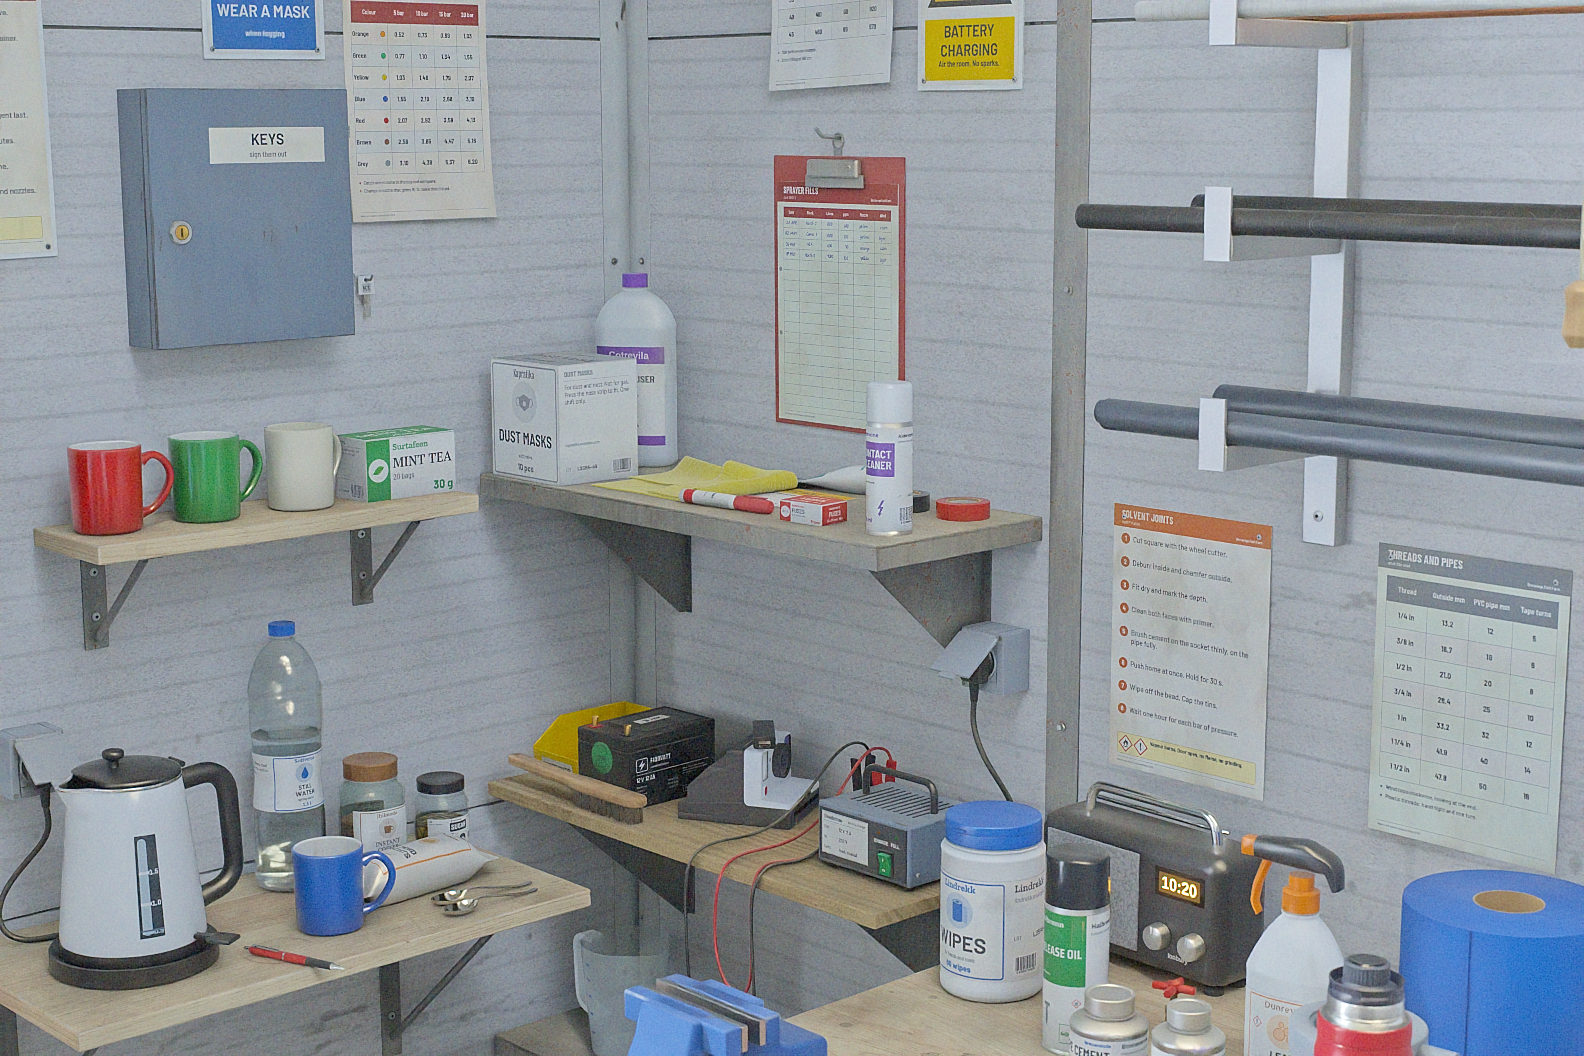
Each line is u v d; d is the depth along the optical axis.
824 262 2.900
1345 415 2.294
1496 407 2.254
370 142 2.881
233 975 2.544
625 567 3.244
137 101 2.617
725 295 3.050
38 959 2.594
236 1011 2.906
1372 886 2.423
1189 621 2.553
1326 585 2.421
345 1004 3.016
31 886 2.699
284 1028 2.957
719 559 3.121
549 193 3.079
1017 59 2.636
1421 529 2.330
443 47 2.938
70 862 2.515
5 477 2.617
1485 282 2.246
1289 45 2.238
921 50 2.741
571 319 3.129
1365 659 2.397
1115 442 2.603
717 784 2.913
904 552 2.543
